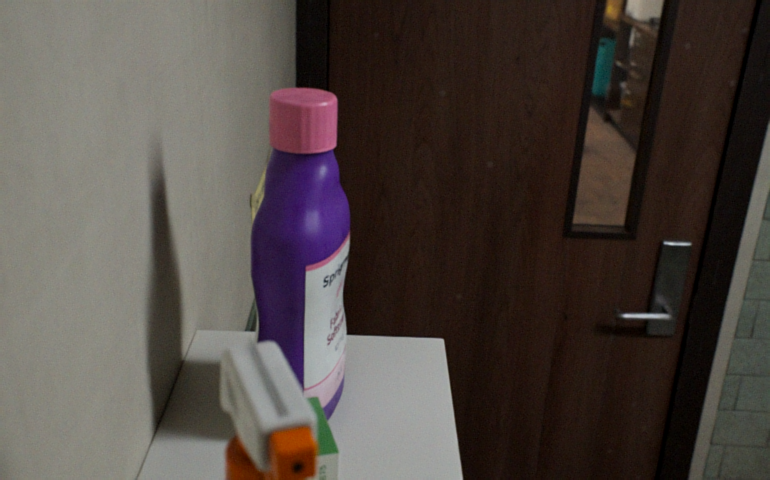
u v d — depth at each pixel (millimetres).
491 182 1973
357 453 682
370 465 669
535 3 1819
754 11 1841
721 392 2196
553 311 2105
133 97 593
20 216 410
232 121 1021
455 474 664
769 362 2158
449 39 1845
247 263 1202
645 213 2007
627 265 2059
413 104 1899
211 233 910
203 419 713
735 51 1865
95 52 510
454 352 2147
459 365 2162
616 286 2081
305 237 624
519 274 2065
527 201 1992
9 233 398
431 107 1902
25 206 415
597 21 1832
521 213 2004
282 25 1549
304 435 333
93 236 518
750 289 2078
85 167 498
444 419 729
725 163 1946
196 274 838
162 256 694
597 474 2297
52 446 467
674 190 1986
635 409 2219
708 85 1892
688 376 2163
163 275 700
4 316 397
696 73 1882
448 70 1871
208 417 716
